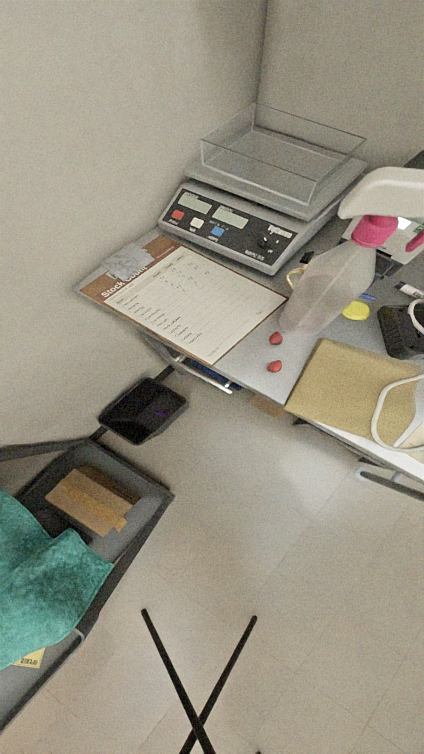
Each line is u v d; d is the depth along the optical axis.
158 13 0.297
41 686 0.337
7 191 0.312
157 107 0.369
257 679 0.953
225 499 1.150
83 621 0.371
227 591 1.040
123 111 0.341
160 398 1.297
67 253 0.429
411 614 1.017
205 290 0.465
